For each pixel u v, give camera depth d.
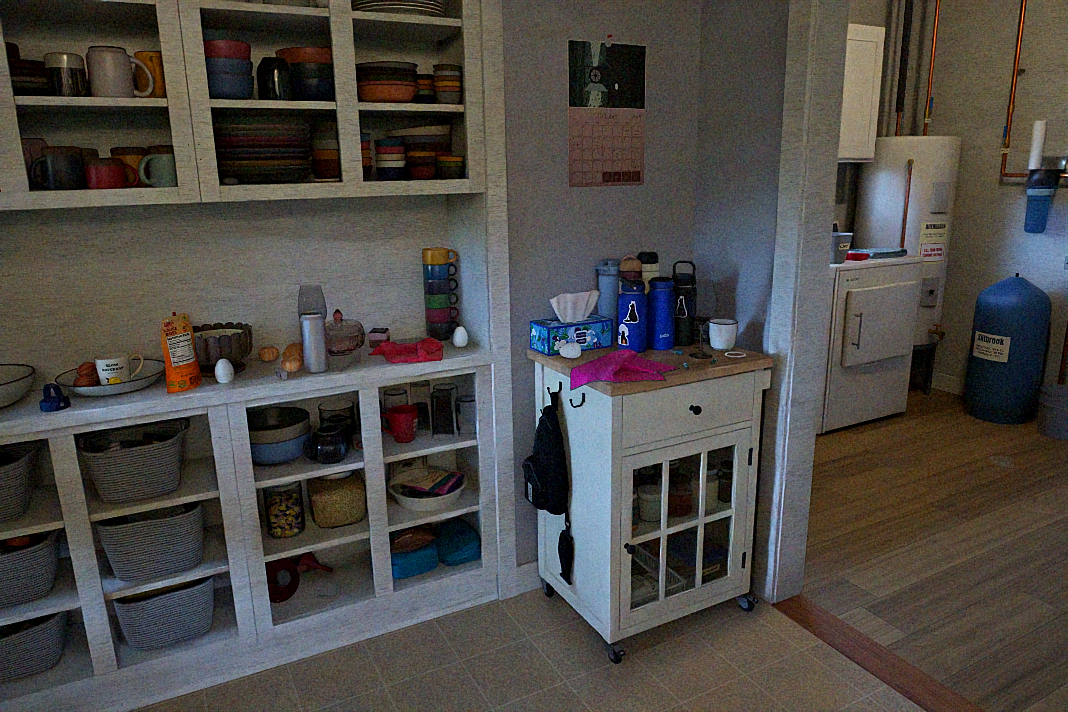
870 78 3.990
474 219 2.216
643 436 2.006
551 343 2.200
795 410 2.254
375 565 2.219
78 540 1.814
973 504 3.075
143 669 1.956
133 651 1.999
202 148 1.762
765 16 2.124
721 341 2.220
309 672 2.112
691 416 2.074
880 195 4.212
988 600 2.397
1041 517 2.949
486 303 2.218
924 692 1.980
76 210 1.920
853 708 1.934
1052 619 2.288
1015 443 3.730
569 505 2.238
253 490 1.996
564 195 2.262
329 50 1.950
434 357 2.171
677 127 2.406
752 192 2.263
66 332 1.967
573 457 2.175
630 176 2.352
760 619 2.326
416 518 2.286
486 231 2.171
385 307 2.376
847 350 3.759
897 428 3.974
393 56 2.218
